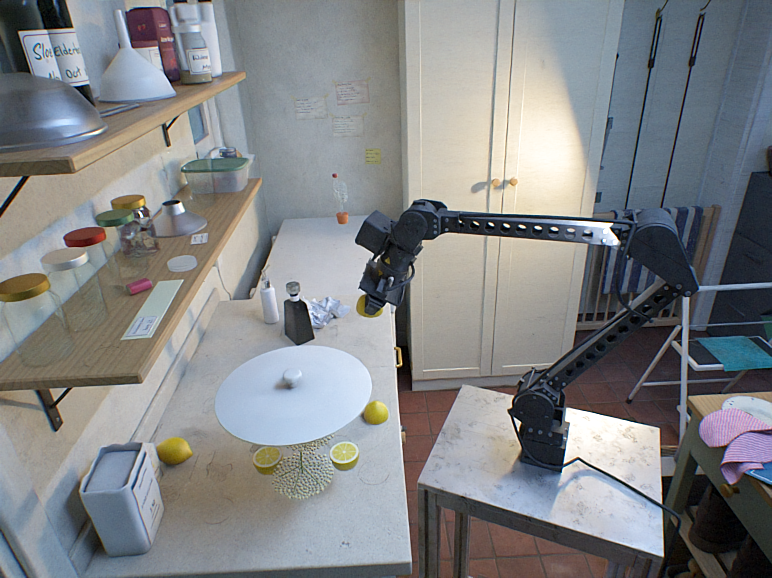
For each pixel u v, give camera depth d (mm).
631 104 2738
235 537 976
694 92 2719
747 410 1231
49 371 745
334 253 2235
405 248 987
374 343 1526
